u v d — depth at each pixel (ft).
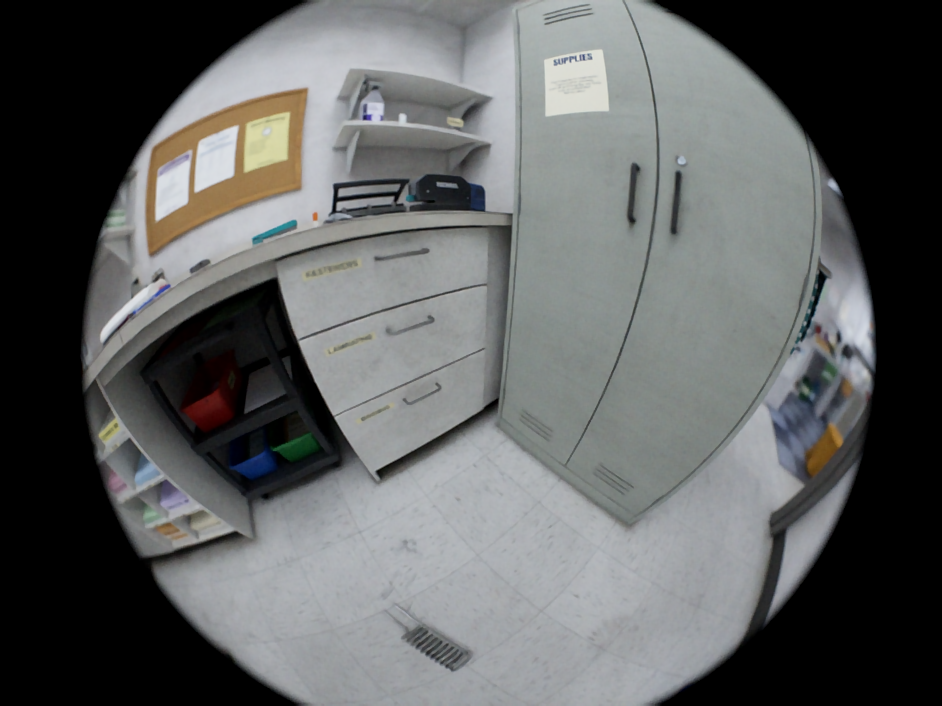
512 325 2.437
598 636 0.787
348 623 0.890
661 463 1.484
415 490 2.519
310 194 2.263
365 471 2.667
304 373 2.815
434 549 1.884
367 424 2.013
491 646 0.889
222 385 1.364
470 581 1.577
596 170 1.127
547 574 1.600
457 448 3.116
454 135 2.437
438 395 2.524
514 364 2.643
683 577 1.017
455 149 3.109
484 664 0.681
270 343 1.458
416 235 1.555
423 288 1.820
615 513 2.061
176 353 0.661
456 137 2.527
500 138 2.677
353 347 1.620
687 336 1.115
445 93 2.051
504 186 3.133
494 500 2.446
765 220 0.382
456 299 2.104
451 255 1.845
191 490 0.713
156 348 0.732
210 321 1.204
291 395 1.762
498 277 2.419
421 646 0.759
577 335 1.858
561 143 1.182
